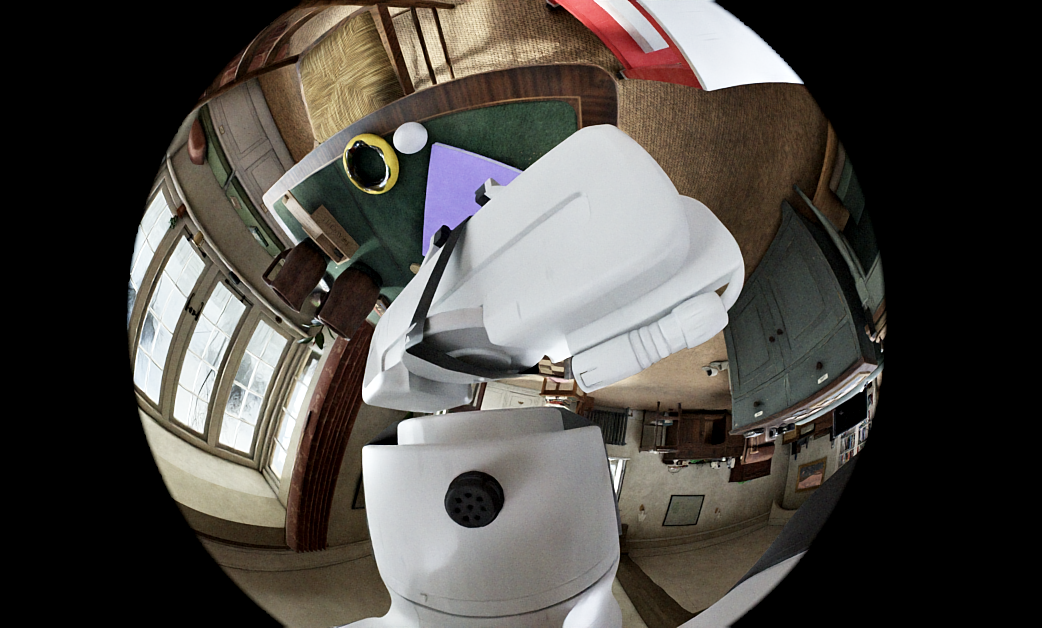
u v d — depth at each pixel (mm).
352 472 1399
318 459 987
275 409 1318
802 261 382
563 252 60
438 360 83
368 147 246
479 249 91
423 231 371
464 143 233
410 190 311
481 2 238
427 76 553
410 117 205
